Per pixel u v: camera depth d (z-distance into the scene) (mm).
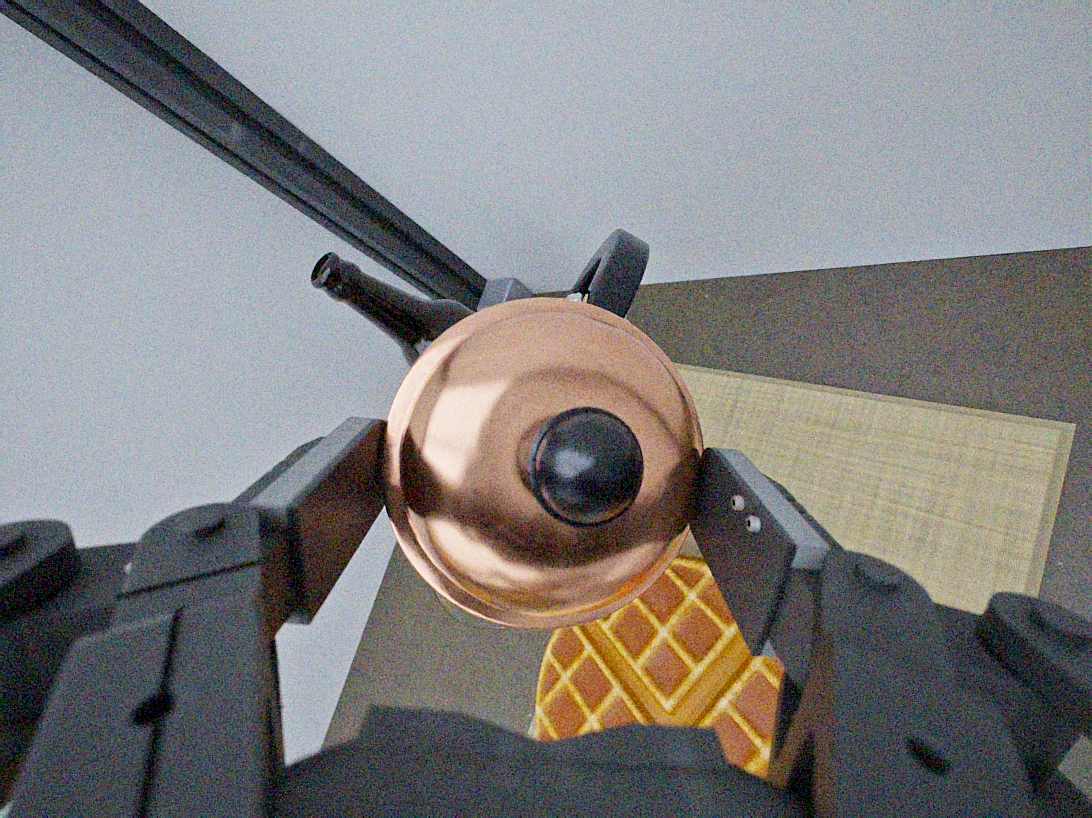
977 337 244
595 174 286
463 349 91
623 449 69
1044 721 52
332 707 433
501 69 234
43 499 277
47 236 268
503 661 345
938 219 242
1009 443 220
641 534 89
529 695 323
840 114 204
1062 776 56
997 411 229
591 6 192
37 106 261
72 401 282
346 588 433
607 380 90
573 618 101
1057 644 51
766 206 269
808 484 264
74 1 243
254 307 353
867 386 267
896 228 256
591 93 231
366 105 288
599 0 189
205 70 286
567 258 392
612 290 132
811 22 174
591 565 86
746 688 216
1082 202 209
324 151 345
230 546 53
